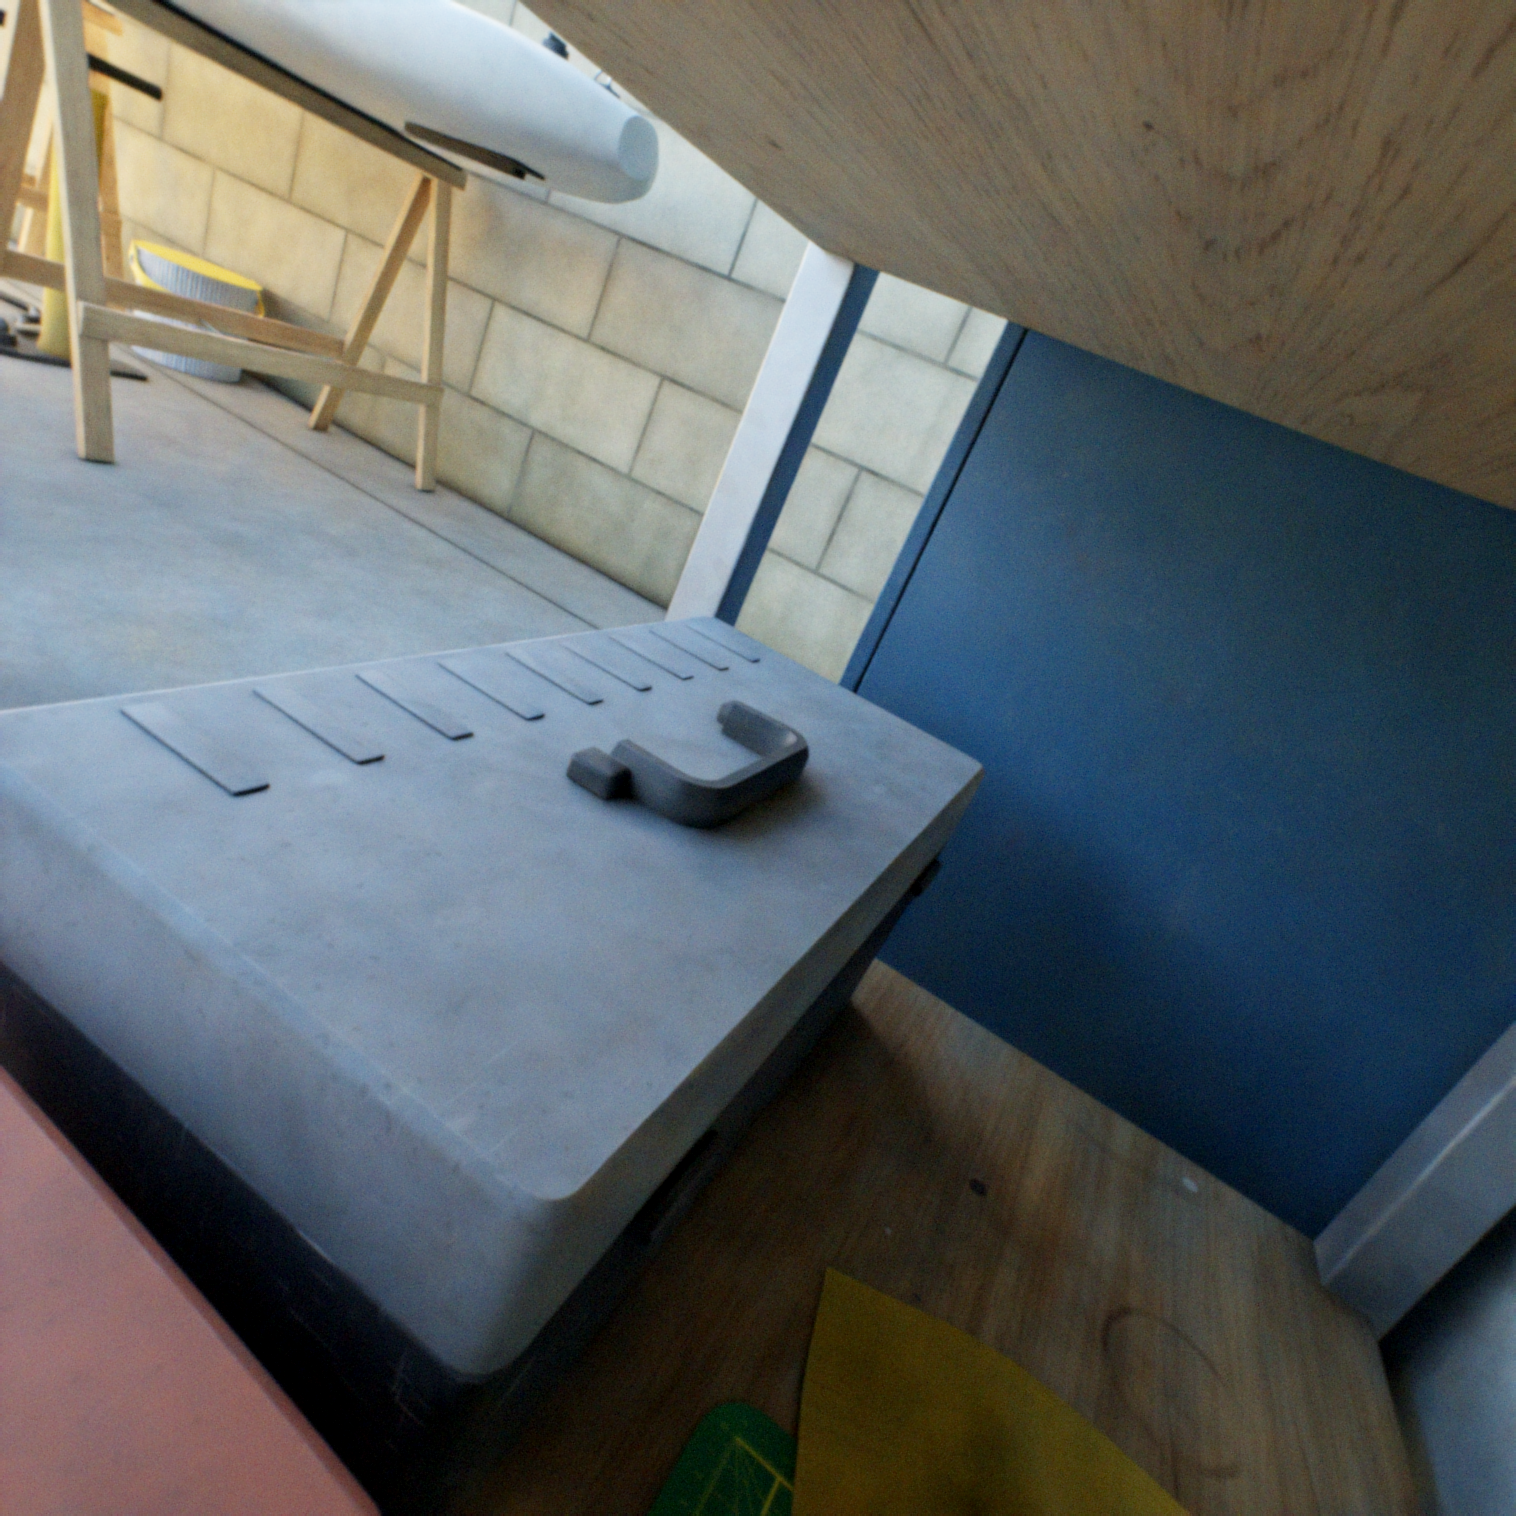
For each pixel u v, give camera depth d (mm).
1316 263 239
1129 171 232
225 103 2388
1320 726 612
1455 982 604
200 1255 237
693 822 349
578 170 1426
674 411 1983
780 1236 435
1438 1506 482
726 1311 390
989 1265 469
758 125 345
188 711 289
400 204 2205
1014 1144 562
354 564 1578
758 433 621
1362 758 605
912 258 476
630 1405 343
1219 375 432
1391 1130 636
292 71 1610
